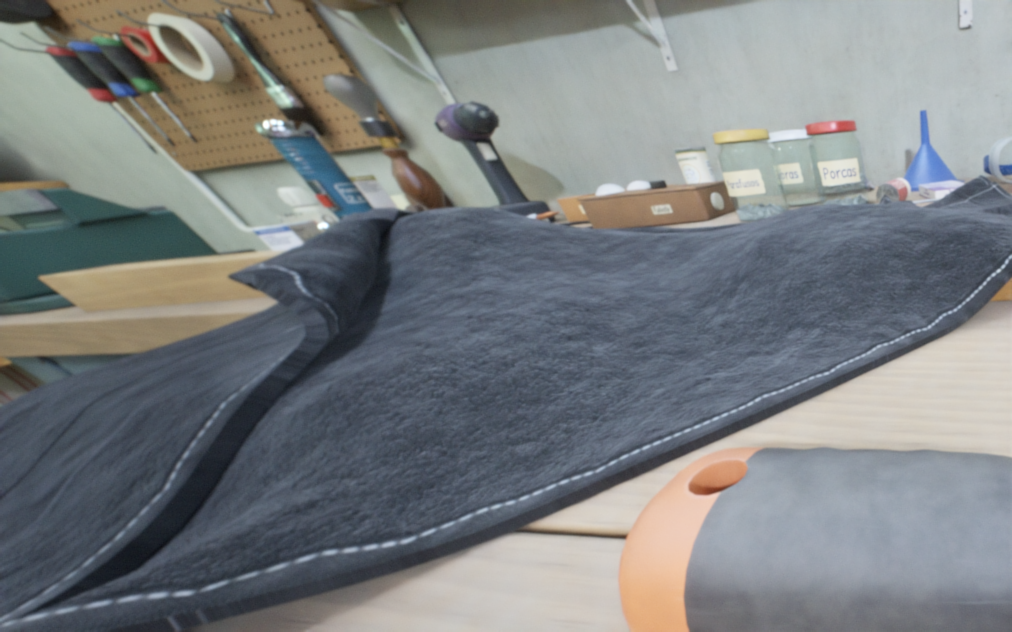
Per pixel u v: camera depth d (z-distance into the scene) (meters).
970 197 0.390
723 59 0.704
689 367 0.148
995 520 0.051
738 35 0.682
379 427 0.102
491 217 0.195
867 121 0.729
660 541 0.051
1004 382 0.127
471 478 0.100
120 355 0.443
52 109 0.920
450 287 0.159
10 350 0.394
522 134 0.819
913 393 0.126
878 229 0.196
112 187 1.022
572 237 0.205
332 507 0.085
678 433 0.113
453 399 0.115
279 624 0.076
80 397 0.112
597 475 0.100
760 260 0.190
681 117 0.764
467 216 0.189
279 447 0.096
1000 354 0.143
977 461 0.064
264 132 0.499
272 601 0.071
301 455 0.095
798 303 0.174
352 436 0.099
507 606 0.075
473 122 0.598
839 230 0.200
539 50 0.731
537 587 0.078
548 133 0.812
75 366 0.466
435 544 0.083
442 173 0.889
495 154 0.691
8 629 0.059
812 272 0.182
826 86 0.707
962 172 0.757
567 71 0.745
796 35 0.672
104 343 0.368
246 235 1.055
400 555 0.080
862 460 0.064
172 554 0.082
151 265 0.364
